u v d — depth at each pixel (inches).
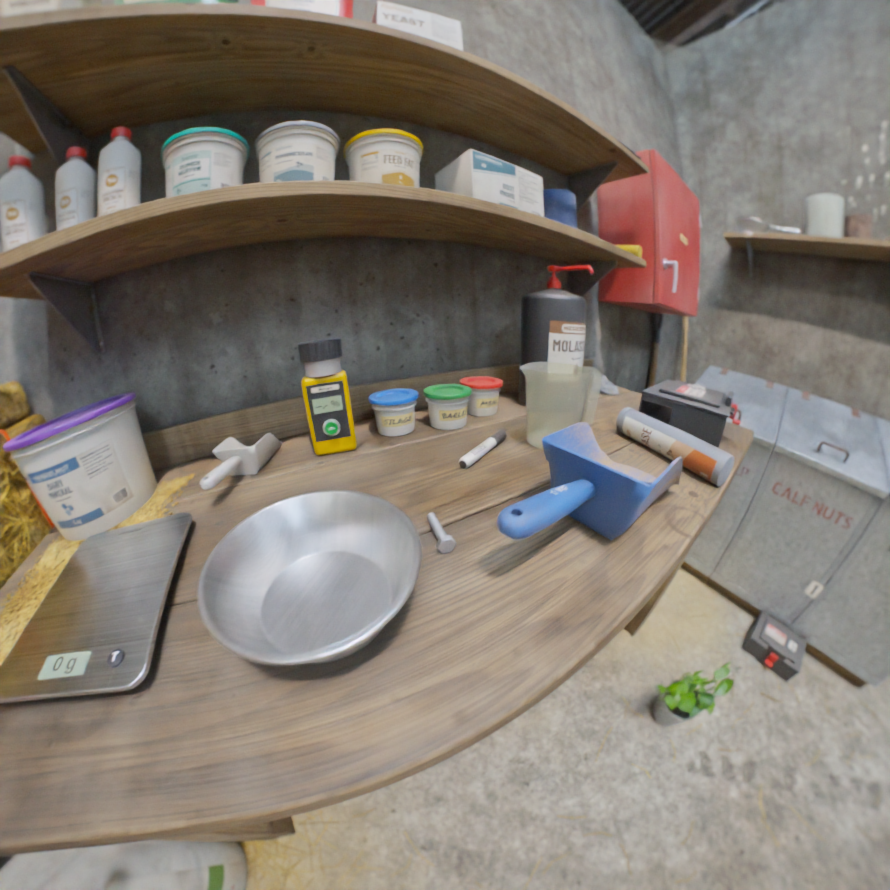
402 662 6.81
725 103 19.86
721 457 12.25
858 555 13.76
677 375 56.49
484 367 30.39
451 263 24.80
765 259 29.80
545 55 17.27
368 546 10.49
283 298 19.57
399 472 16.89
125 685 3.92
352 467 17.63
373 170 13.55
